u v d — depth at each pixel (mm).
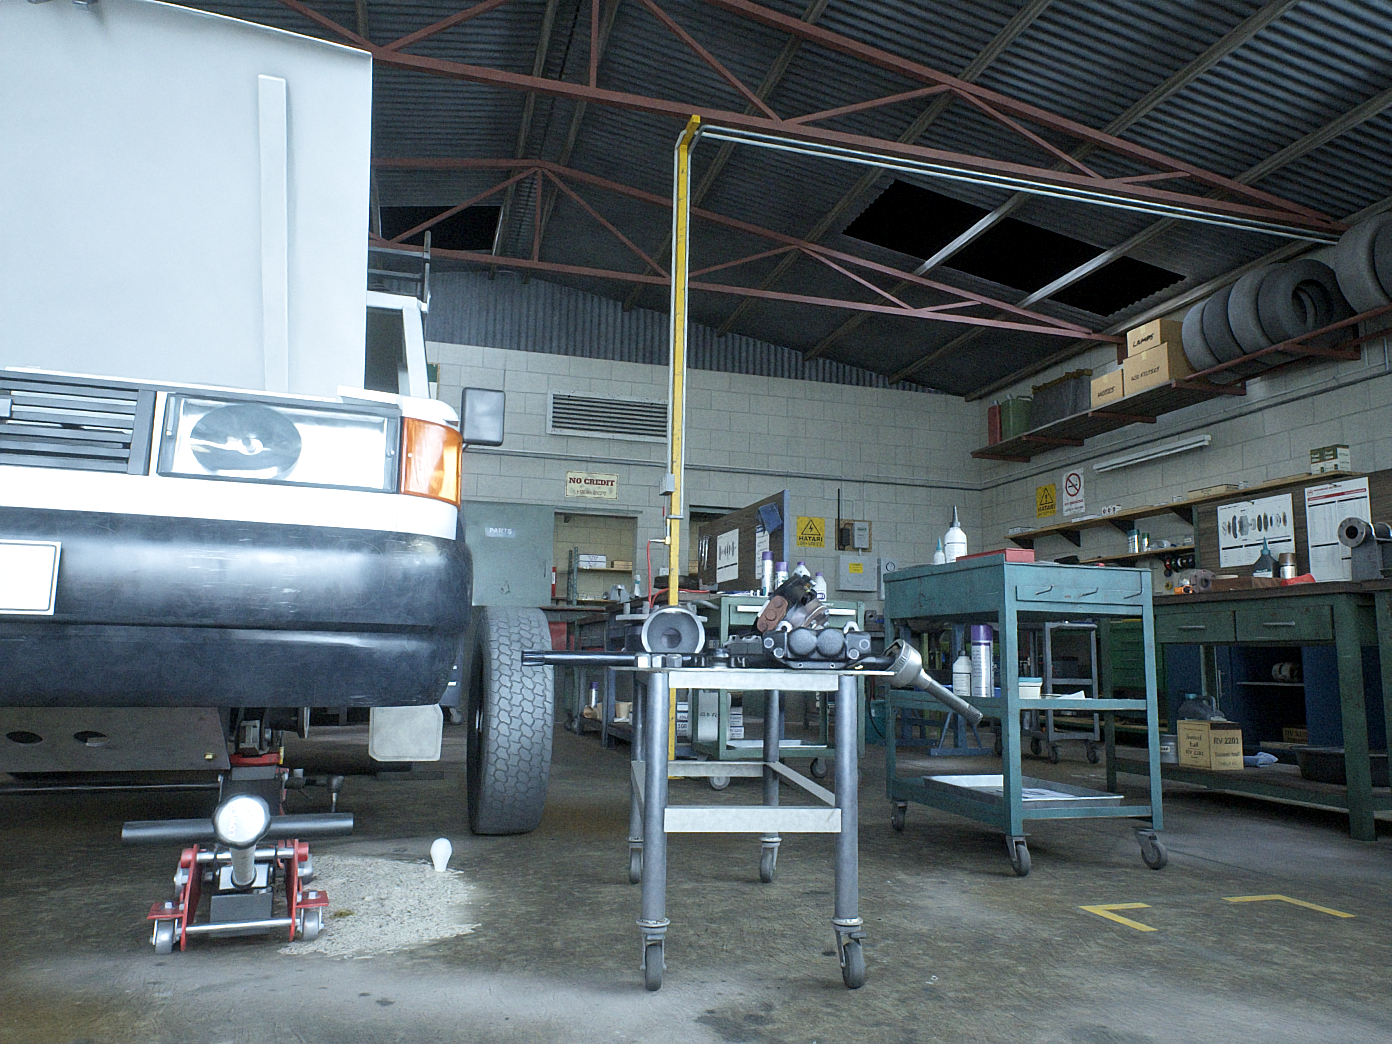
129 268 2529
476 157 7128
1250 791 3799
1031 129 5935
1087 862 2884
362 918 2044
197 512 1715
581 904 2282
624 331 9636
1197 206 5877
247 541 1648
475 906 2246
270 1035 1466
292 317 2654
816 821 1790
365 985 1696
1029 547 9457
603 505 9224
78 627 1573
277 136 2361
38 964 1776
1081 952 1971
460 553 1887
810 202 7231
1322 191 6043
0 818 3291
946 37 5293
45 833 3038
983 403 10460
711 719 4990
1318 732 5749
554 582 11917
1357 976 1848
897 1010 1621
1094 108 5672
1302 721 6388
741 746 4427
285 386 2674
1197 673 6543
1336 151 5663
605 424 9335
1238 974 1847
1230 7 4760
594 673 7494
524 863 2725
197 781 2406
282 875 2365
